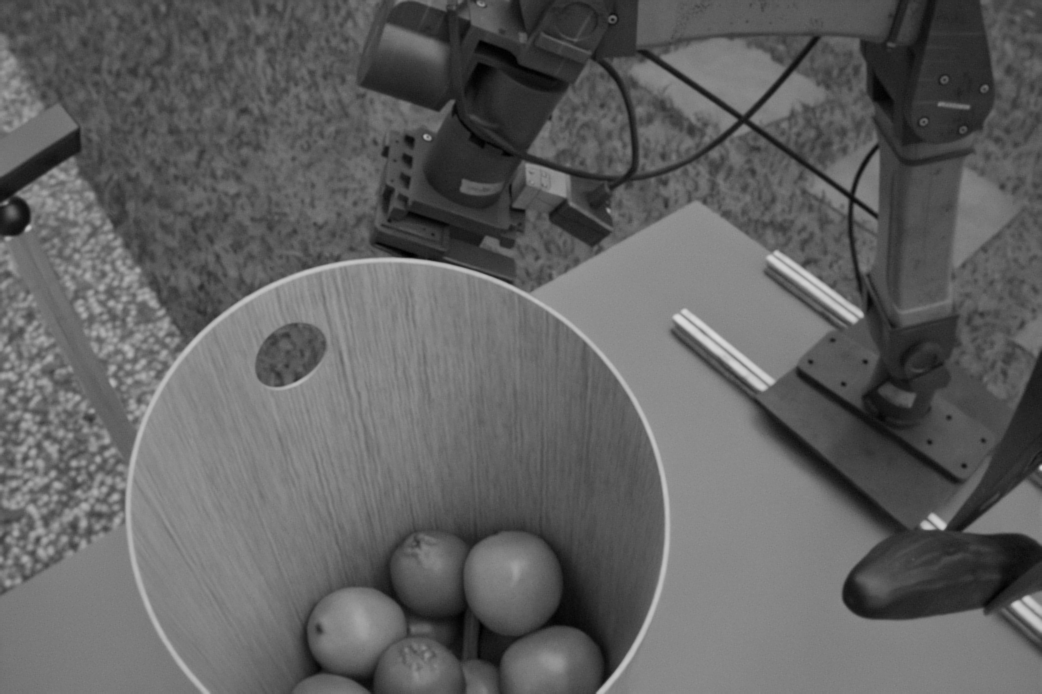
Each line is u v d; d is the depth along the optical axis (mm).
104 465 1875
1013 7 3219
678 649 722
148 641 734
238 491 524
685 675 706
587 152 2545
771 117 2662
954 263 2215
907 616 346
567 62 508
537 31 492
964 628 715
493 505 641
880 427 826
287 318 498
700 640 727
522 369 536
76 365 626
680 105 2710
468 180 585
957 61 518
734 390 904
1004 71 2855
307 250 2319
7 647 725
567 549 625
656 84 2793
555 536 628
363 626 598
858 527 791
